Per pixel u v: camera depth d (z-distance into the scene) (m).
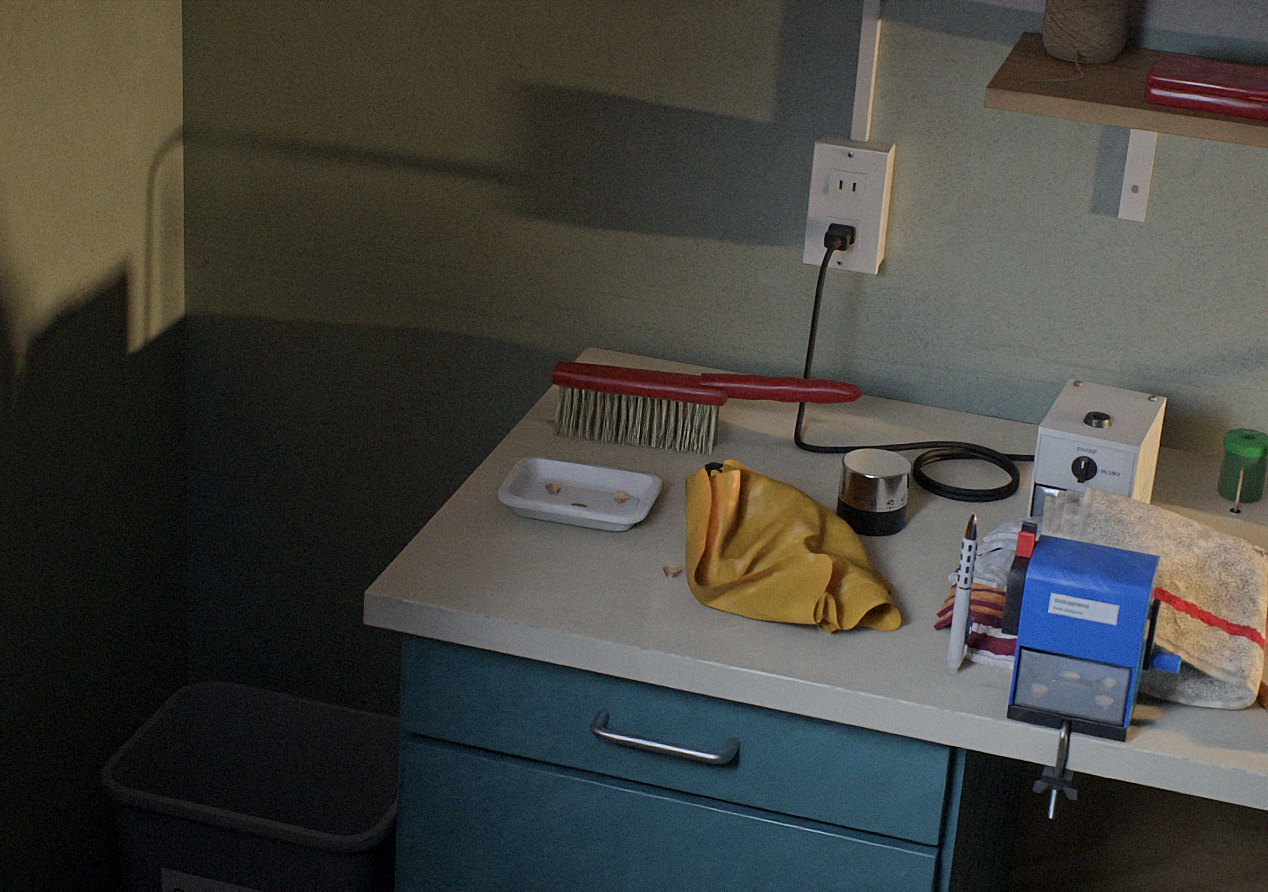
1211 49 2.330
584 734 2.128
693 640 2.052
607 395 2.415
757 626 2.080
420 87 2.570
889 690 1.999
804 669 2.021
